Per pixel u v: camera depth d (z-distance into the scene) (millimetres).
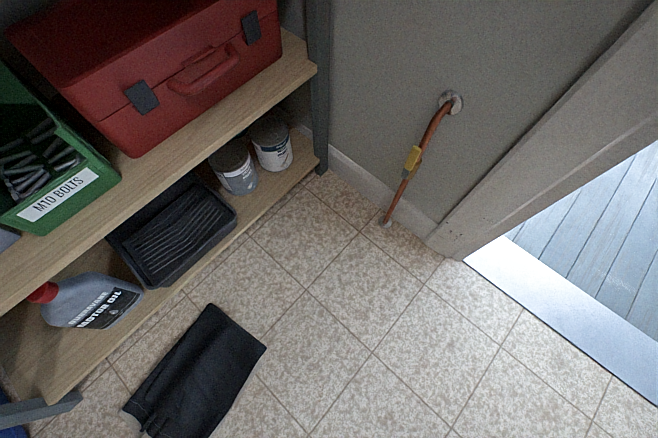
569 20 317
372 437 669
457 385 711
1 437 623
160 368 712
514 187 501
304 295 803
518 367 726
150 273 681
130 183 465
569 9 311
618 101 324
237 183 760
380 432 673
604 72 313
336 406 695
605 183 943
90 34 388
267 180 841
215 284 817
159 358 741
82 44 380
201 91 489
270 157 783
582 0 300
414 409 691
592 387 707
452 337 756
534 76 378
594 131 361
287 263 841
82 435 675
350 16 510
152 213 796
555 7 318
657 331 758
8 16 459
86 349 659
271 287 813
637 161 977
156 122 463
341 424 680
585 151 387
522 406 692
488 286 809
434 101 512
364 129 709
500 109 440
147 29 389
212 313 765
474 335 757
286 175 847
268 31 515
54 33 390
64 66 360
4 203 414
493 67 405
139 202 456
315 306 791
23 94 474
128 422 681
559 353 738
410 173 607
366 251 854
